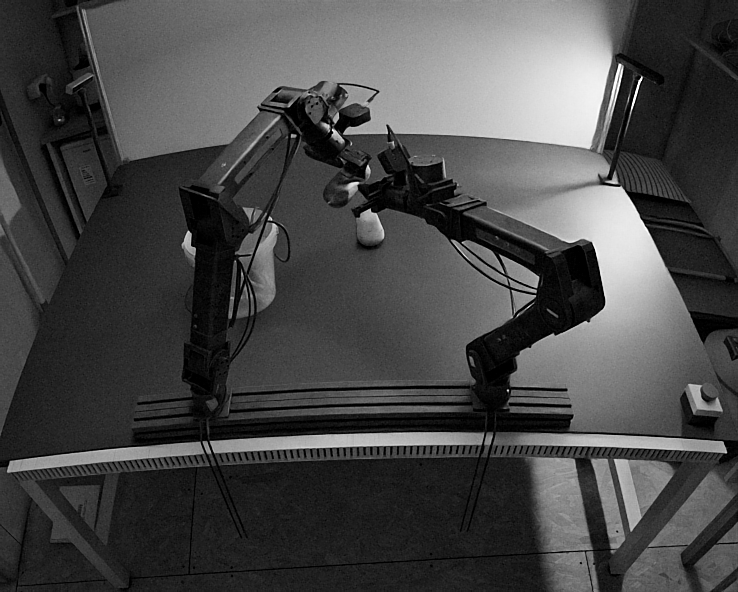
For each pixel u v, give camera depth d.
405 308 1.292
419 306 1.295
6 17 1.132
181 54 1.268
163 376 1.220
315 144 0.893
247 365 1.227
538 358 1.241
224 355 1.034
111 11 1.056
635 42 1.799
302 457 1.181
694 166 2.176
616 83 1.365
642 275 1.374
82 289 1.348
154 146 1.584
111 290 1.339
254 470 2.046
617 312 1.310
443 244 1.388
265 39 1.264
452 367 1.226
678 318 1.316
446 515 1.986
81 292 1.344
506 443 1.159
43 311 1.931
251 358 1.235
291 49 1.309
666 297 1.345
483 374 1.048
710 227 2.214
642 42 1.791
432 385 1.156
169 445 1.155
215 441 1.158
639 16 1.654
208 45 1.254
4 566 1.801
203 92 1.418
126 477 2.040
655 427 1.181
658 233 2.111
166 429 1.135
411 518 1.980
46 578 1.895
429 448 1.168
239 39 1.251
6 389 1.791
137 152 1.593
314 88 0.827
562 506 2.003
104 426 1.173
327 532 1.960
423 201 0.884
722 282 2.014
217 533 1.958
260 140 0.767
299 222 1.425
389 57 1.356
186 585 1.890
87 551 1.607
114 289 1.340
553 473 2.051
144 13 1.094
